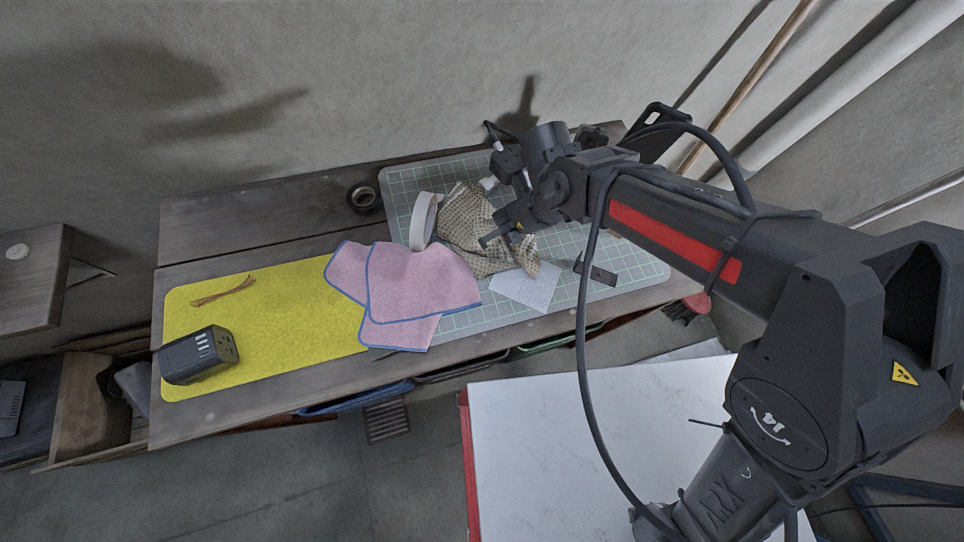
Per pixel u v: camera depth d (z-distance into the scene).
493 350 0.537
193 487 1.036
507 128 0.681
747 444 0.220
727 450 0.238
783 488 0.203
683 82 0.706
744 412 0.196
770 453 0.187
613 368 0.508
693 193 0.208
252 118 0.506
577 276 0.594
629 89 0.679
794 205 0.997
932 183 0.642
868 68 0.725
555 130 0.396
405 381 0.898
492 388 0.483
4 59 0.364
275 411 0.479
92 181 0.526
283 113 0.513
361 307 0.542
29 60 0.371
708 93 0.763
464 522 1.059
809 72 0.799
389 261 0.542
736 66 0.707
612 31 0.546
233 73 0.442
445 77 0.536
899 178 0.777
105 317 0.902
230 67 0.434
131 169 0.526
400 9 0.429
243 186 0.611
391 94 0.536
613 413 0.484
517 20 0.485
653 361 1.225
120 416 1.047
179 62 0.413
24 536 0.961
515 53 0.532
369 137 0.602
